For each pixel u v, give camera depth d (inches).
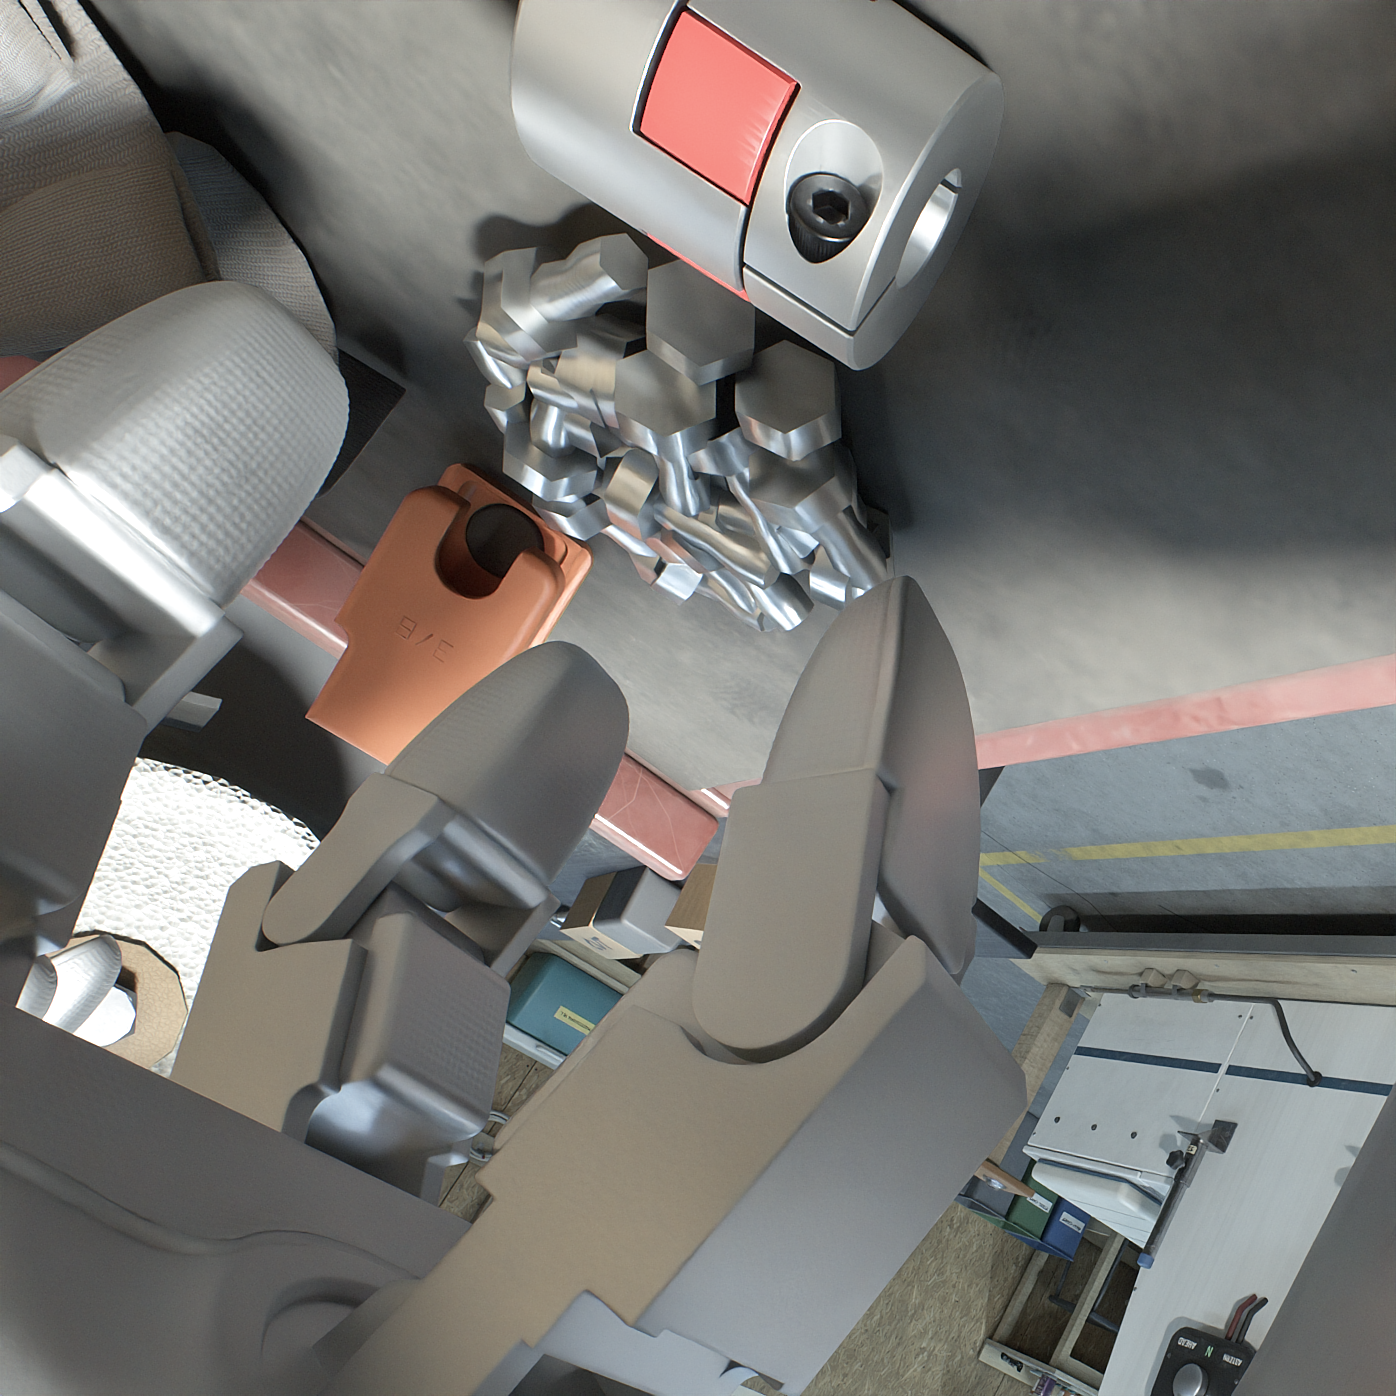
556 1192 4.08
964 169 5.12
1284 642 7.53
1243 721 8.80
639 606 11.08
